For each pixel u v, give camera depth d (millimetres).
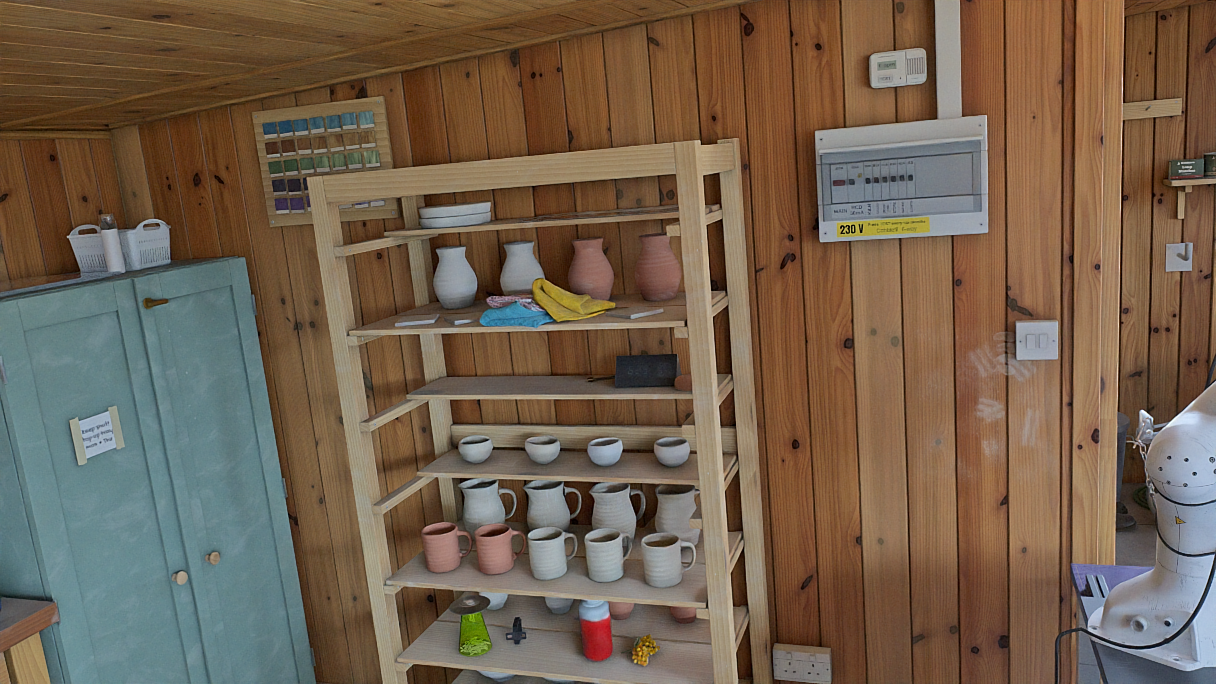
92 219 2770
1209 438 1388
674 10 2185
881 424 2285
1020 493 2216
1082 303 2074
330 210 2138
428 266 2538
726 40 2206
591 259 2234
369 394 2741
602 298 2257
